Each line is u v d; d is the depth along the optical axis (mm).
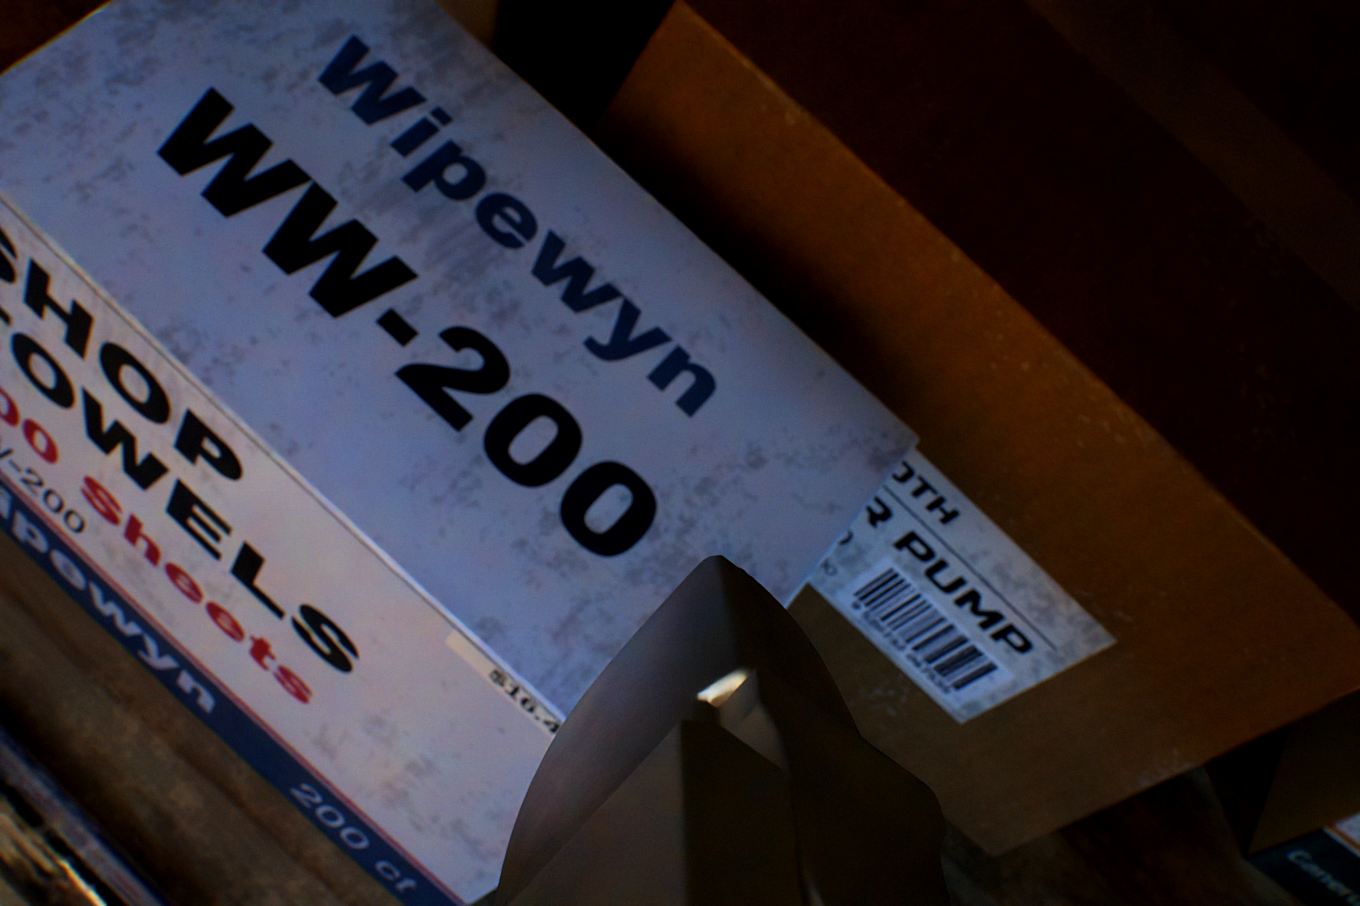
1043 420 547
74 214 460
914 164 532
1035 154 556
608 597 475
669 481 498
